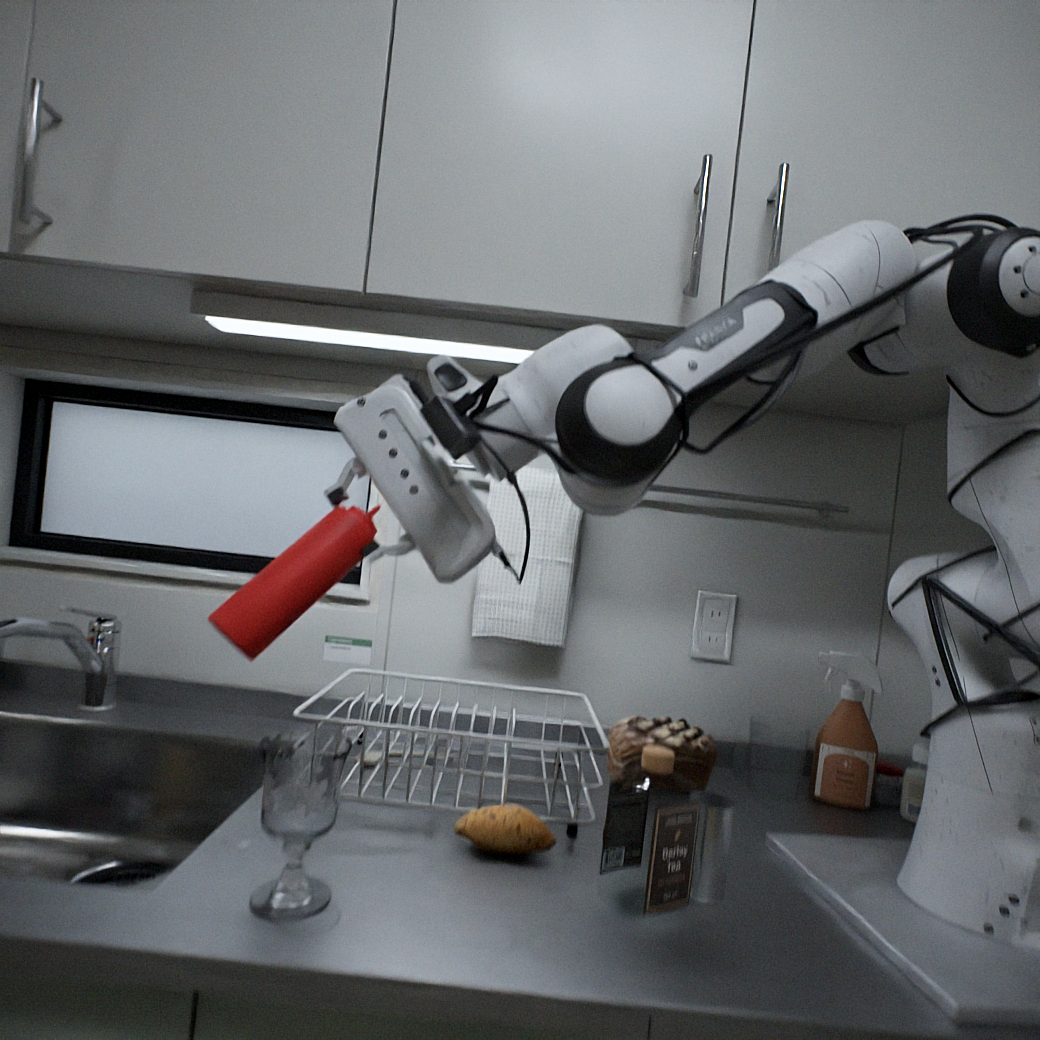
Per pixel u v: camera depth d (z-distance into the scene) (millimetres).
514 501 1099
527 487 1098
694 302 808
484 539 598
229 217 806
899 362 691
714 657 1154
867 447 1157
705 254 808
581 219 807
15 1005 532
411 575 1158
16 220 806
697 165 807
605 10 804
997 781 656
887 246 602
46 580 1157
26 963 514
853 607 1160
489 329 858
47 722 1021
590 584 1159
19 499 1256
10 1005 532
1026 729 650
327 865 672
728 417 1156
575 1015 515
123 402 1254
